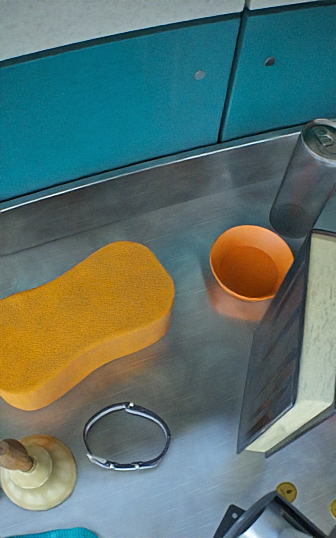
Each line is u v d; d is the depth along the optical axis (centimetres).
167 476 55.5
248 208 68.0
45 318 54.1
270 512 37.3
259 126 60.7
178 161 59.2
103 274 56.4
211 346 60.9
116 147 55.5
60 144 51.9
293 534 32.8
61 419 57.0
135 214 66.1
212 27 44.6
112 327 53.9
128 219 66.4
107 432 56.8
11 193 55.9
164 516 54.0
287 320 43.1
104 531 53.1
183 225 66.5
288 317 43.0
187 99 52.4
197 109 54.3
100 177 57.6
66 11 38.1
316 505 55.1
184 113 54.2
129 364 59.6
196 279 63.8
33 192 57.2
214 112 55.7
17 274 62.8
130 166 58.4
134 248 57.8
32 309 54.4
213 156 60.6
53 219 60.6
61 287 55.5
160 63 46.6
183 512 54.2
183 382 59.2
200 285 63.6
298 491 55.5
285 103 58.2
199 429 57.4
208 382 59.4
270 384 45.0
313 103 59.9
